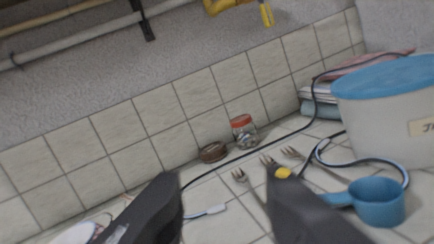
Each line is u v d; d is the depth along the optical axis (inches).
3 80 21.82
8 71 21.81
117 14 23.23
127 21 22.52
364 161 14.24
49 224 23.98
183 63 25.31
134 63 24.19
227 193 17.82
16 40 21.63
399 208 10.09
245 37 26.47
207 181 20.72
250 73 26.68
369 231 10.68
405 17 24.45
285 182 3.97
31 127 22.86
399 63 14.94
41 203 23.54
